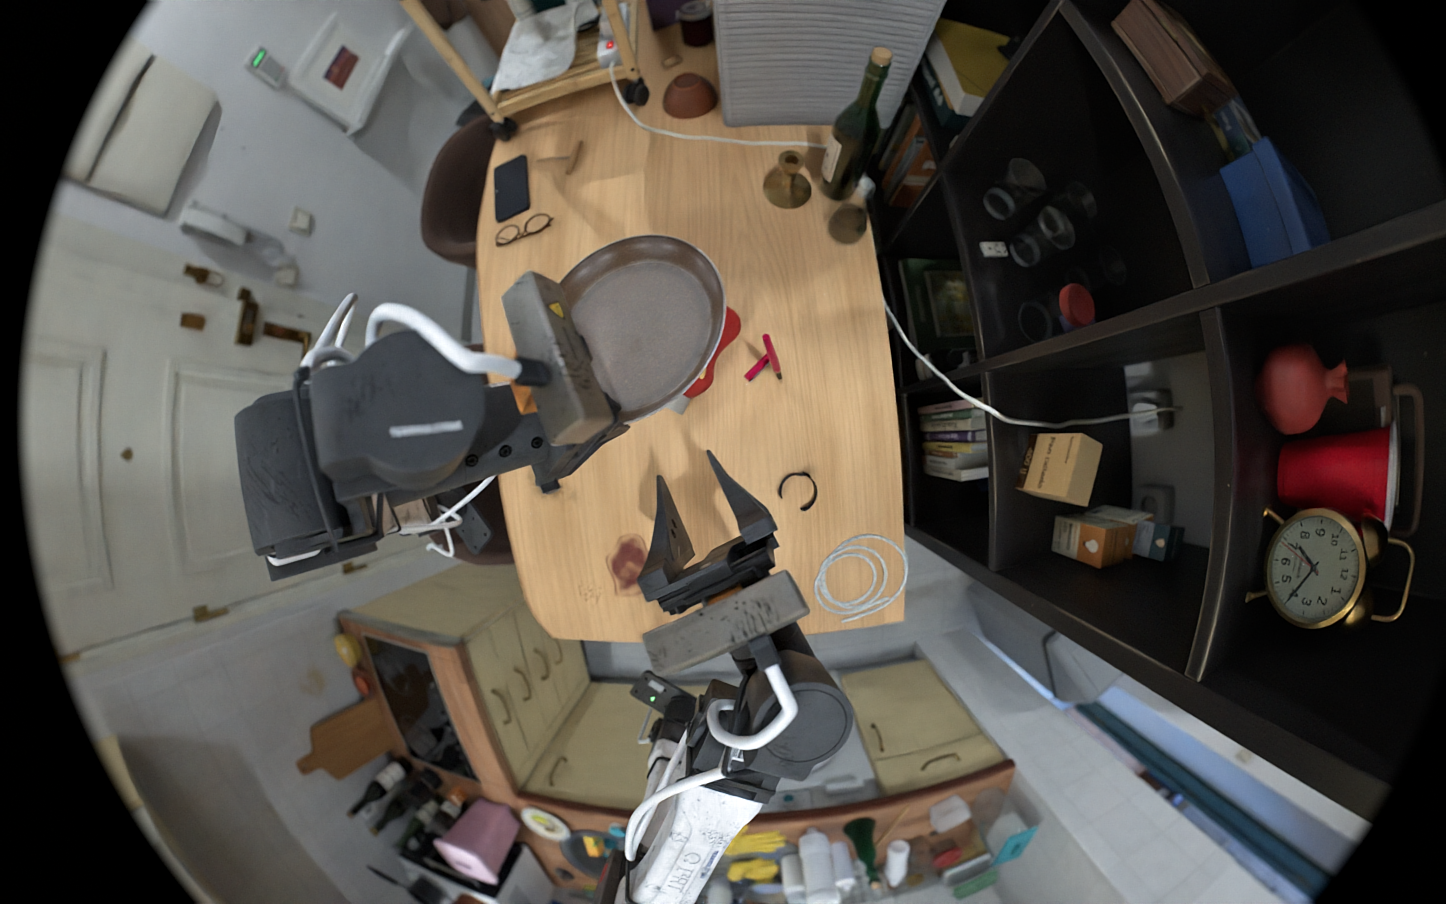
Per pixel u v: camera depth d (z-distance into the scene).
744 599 0.185
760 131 0.620
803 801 0.831
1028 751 0.756
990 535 0.519
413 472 0.103
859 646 1.616
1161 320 0.211
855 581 0.592
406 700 0.709
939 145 0.529
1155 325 0.225
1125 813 0.386
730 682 1.555
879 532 0.595
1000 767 0.733
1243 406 0.153
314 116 0.527
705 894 0.691
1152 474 0.470
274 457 0.089
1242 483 0.151
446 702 0.716
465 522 0.580
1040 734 0.804
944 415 0.728
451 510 0.443
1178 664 0.177
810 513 0.596
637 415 0.325
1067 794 0.540
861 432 0.601
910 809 0.714
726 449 0.599
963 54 0.421
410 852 0.459
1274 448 0.152
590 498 0.594
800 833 0.710
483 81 1.363
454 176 0.716
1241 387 0.153
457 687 0.720
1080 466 0.396
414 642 0.723
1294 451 0.135
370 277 0.979
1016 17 0.396
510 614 1.025
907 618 1.622
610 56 0.514
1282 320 0.153
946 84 0.457
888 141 0.782
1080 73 0.259
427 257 1.293
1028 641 1.129
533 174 0.615
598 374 0.353
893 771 0.863
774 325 0.606
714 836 0.184
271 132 0.392
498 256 0.609
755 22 0.379
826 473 0.598
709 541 0.593
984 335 0.517
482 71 1.360
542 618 0.585
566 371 0.158
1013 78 0.303
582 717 1.196
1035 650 1.089
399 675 0.712
